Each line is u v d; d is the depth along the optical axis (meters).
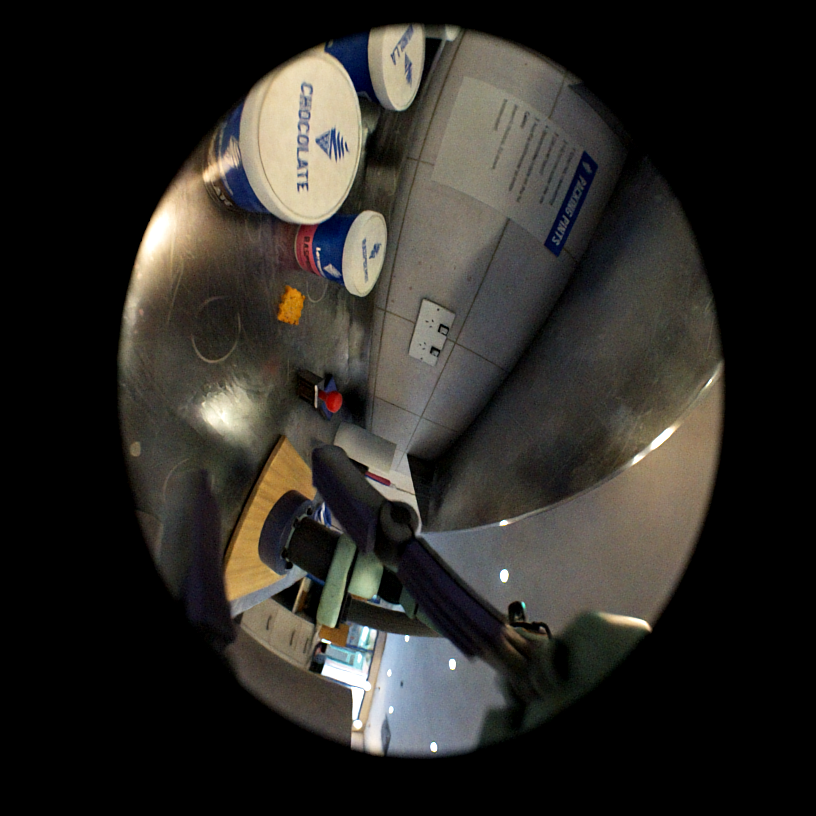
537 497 0.205
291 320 0.184
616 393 0.119
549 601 0.566
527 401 0.311
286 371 0.213
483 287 0.305
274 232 0.103
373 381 0.551
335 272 0.158
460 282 0.311
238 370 0.119
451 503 0.498
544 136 0.088
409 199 0.225
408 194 0.219
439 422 0.610
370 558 0.250
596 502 0.625
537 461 0.234
